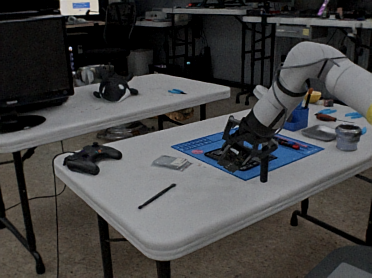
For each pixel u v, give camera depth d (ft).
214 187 3.390
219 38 16.495
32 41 4.981
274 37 13.958
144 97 6.430
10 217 6.962
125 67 19.541
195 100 6.427
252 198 3.193
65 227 6.648
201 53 16.728
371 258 4.114
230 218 2.937
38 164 9.206
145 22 16.465
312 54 2.526
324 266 4.019
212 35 16.707
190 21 15.955
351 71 2.367
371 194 7.531
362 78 2.308
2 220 6.359
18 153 5.097
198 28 16.429
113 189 3.385
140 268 5.613
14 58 4.874
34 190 7.952
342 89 2.380
